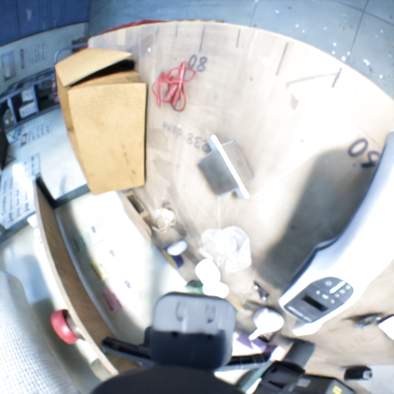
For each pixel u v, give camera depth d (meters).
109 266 0.606
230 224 0.260
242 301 0.348
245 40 0.115
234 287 0.345
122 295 0.545
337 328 0.157
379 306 0.092
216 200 0.260
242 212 0.229
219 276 0.349
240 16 0.593
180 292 0.100
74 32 1.785
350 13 0.192
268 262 0.231
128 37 0.224
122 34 0.230
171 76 0.196
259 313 0.262
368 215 0.066
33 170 0.827
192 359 0.068
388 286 0.084
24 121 1.194
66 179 0.846
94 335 0.288
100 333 0.331
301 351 0.206
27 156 0.903
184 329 0.076
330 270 0.096
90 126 0.250
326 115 0.103
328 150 0.115
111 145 0.301
